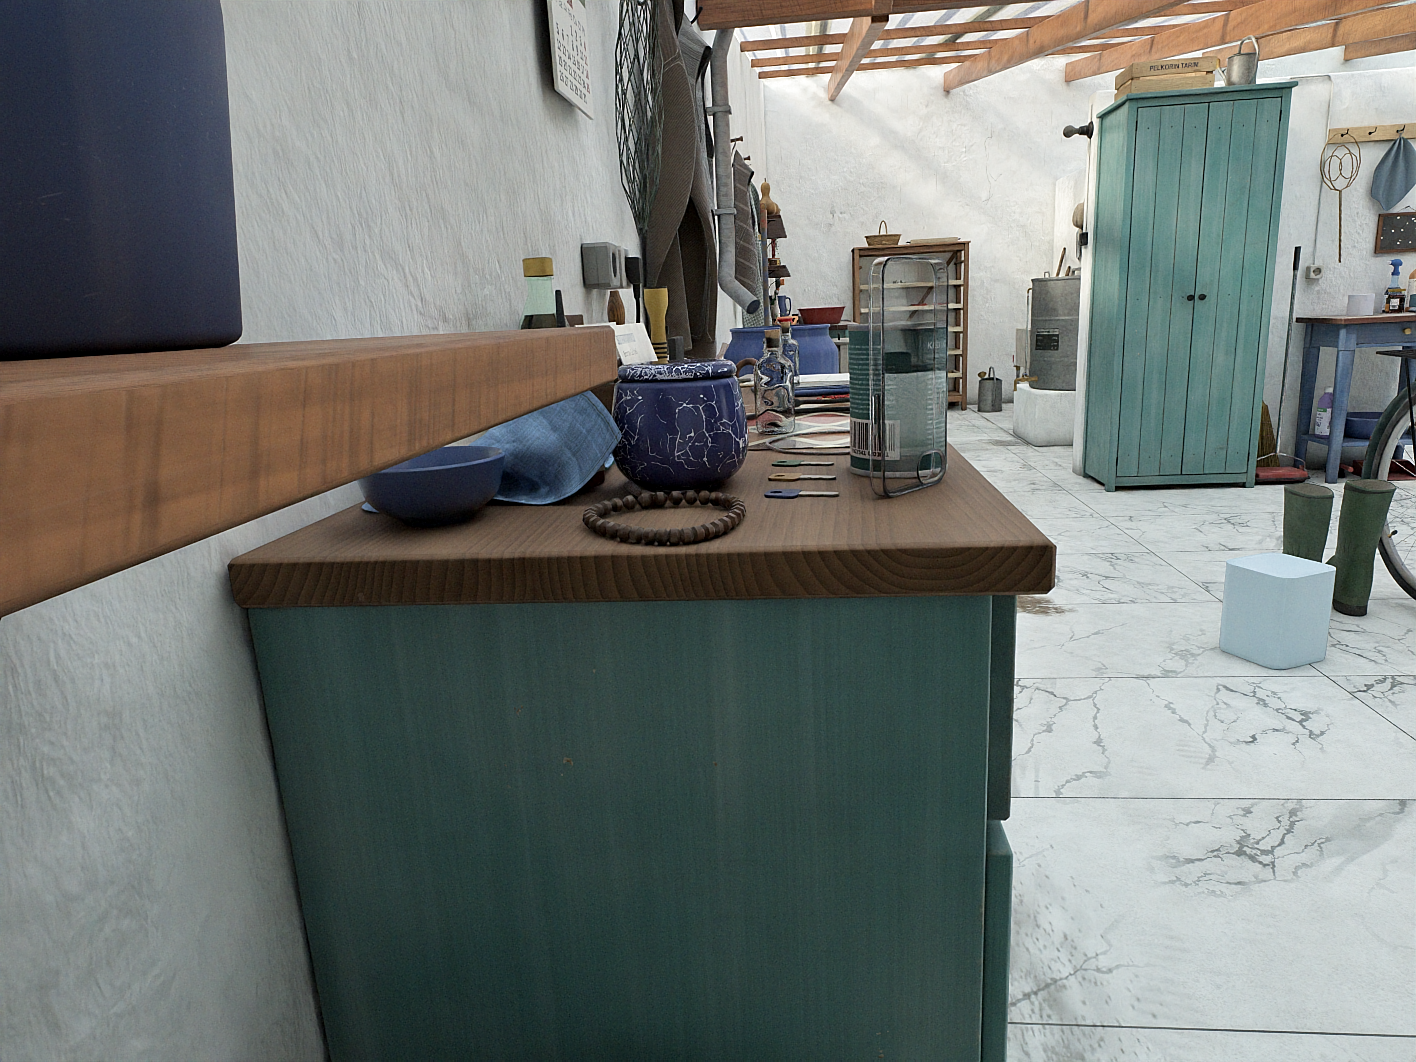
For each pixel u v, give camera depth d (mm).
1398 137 4384
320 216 634
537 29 1172
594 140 1474
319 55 638
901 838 526
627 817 540
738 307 4480
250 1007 532
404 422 171
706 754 525
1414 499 4053
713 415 609
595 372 325
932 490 600
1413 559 3202
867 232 8231
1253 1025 1229
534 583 496
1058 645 2590
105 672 432
